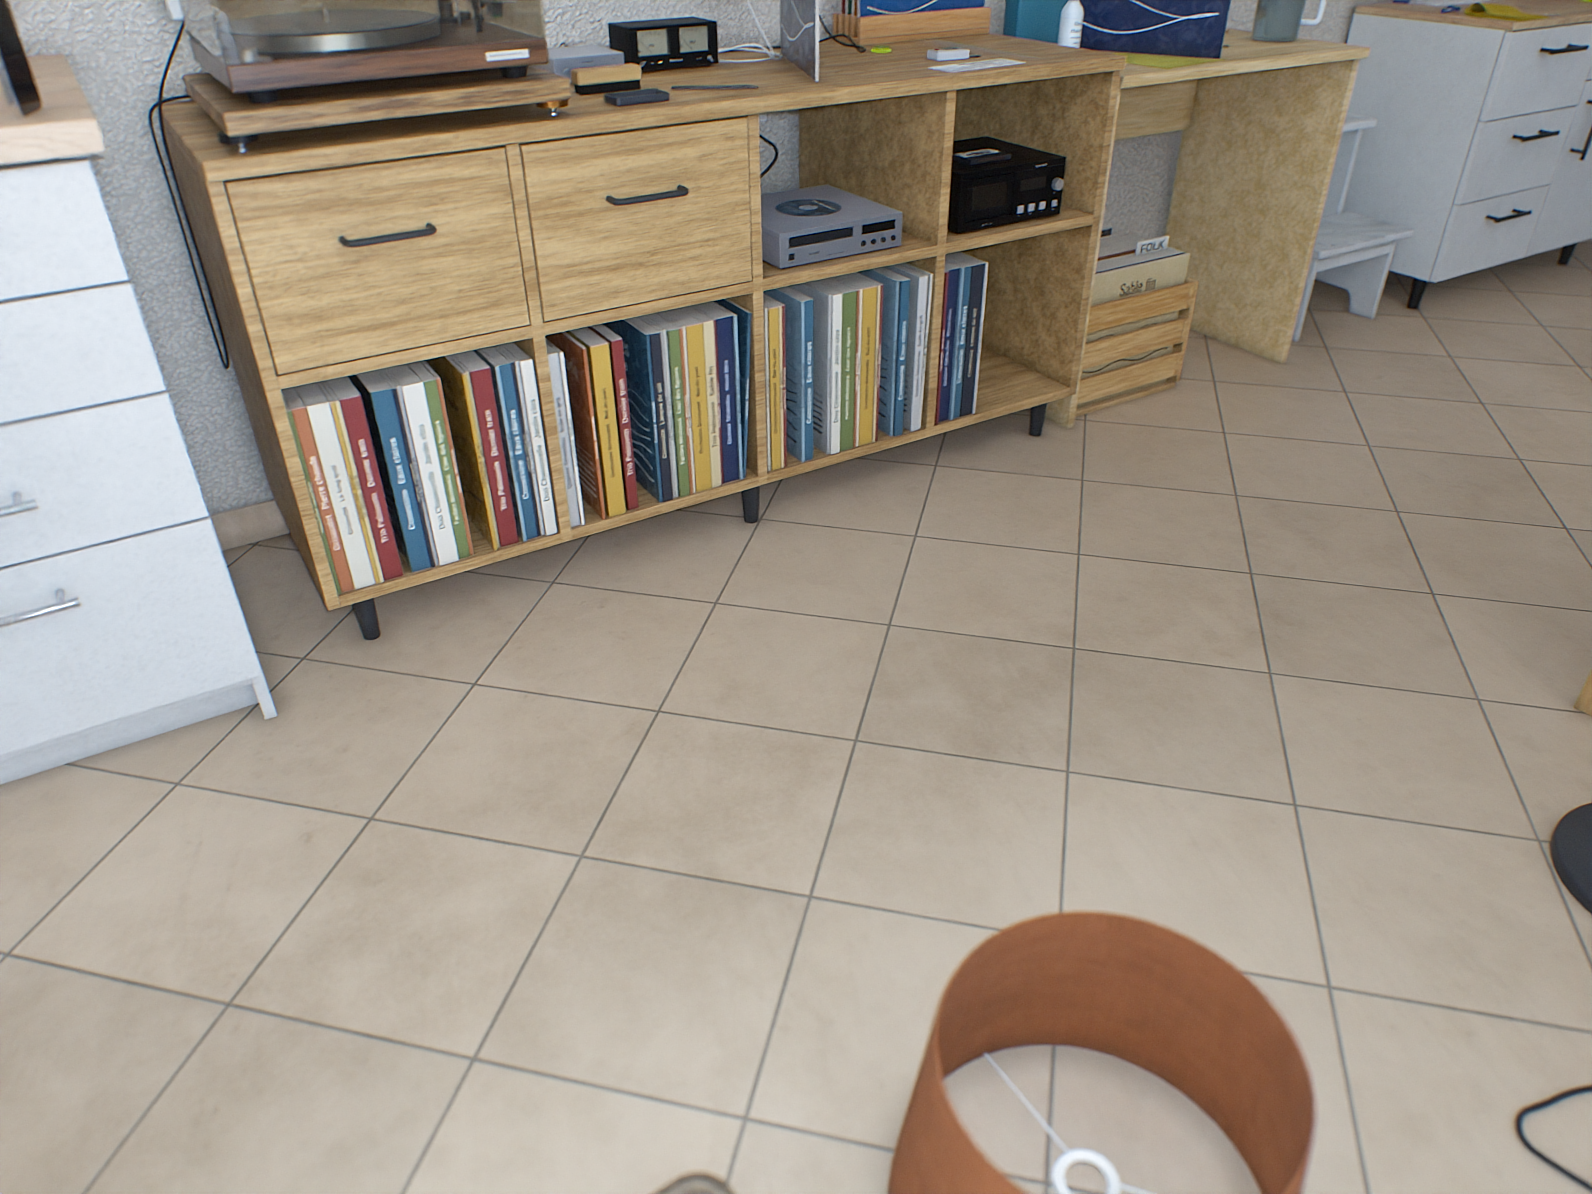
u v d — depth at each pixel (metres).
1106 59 2.058
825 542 2.137
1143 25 2.326
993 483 2.333
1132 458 2.426
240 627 1.594
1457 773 1.588
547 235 1.671
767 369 2.011
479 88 1.521
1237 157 2.799
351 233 1.525
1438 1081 1.188
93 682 1.520
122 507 1.434
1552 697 1.730
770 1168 1.116
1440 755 1.620
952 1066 1.190
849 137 2.200
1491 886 1.413
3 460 1.338
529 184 1.621
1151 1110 1.164
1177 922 1.370
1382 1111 1.161
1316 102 2.580
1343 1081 1.190
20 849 1.483
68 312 1.302
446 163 1.547
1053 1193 1.093
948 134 1.965
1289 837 1.487
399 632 1.897
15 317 1.276
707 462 2.034
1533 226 3.233
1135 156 2.901
